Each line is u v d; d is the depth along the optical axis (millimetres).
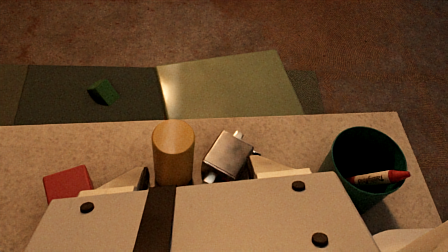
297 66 1282
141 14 1339
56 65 1185
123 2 1361
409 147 545
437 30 1443
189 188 189
